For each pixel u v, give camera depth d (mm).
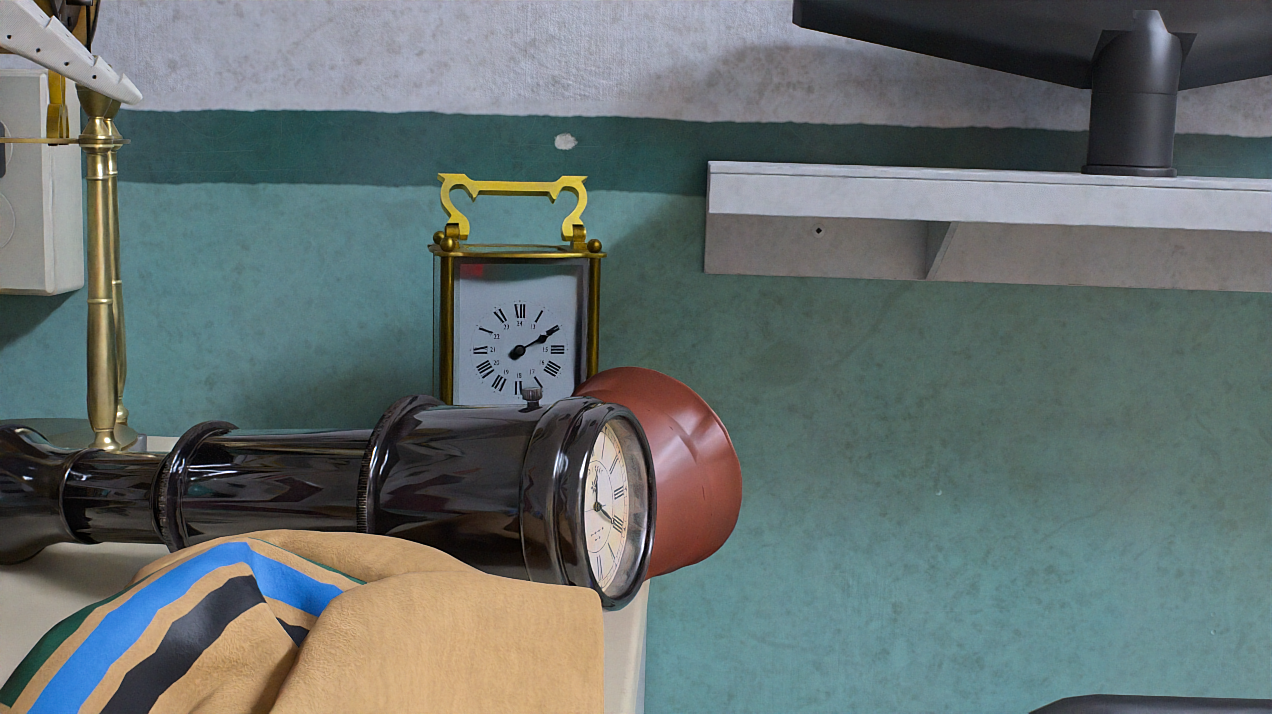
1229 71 660
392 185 751
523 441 426
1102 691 775
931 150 735
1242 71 662
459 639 324
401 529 433
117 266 668
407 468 435
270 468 464
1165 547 761
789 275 745
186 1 742
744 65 733
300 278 761
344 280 760
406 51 740
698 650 782
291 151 751
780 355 755
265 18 742
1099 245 735
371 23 739
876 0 663
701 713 788
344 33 741
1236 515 757
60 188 733
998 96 730
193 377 773
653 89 737
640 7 731
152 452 506
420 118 745
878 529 767
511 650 330
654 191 745
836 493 765
